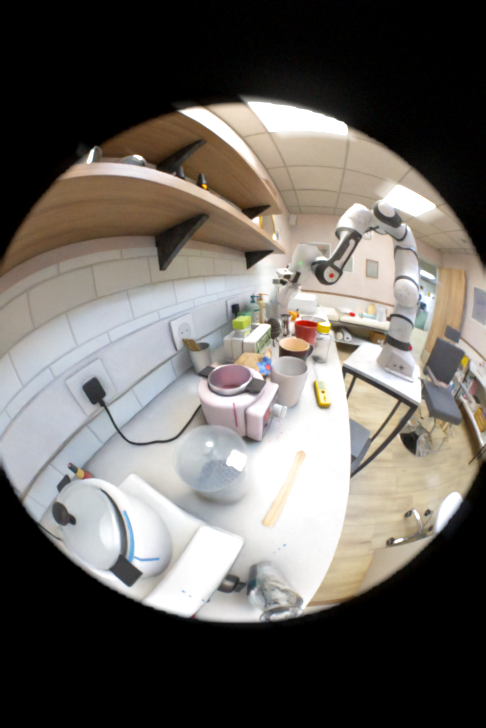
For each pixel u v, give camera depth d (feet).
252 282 2.953
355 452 2.215
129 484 0.491
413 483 1.467
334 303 8.101
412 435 2.592
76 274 0.485
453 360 1.572
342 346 8.475
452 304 2.454
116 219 0.422
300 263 1.672
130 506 0.272
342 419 0.961
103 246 0.588
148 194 0.335
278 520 0.478
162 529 0.309
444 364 1.901
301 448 0.829
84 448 0.640
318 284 7.984
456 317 2.306
